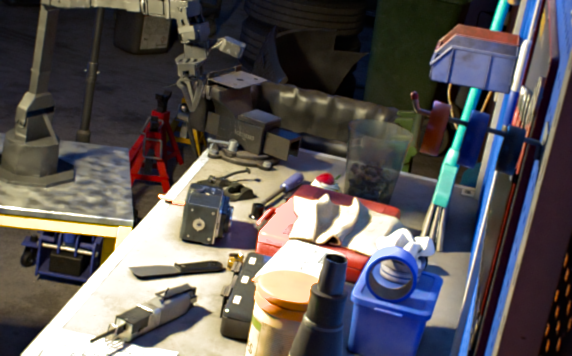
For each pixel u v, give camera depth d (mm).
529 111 1474
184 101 5788
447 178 2782
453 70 2392
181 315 2257
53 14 2739
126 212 2734
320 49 6247
